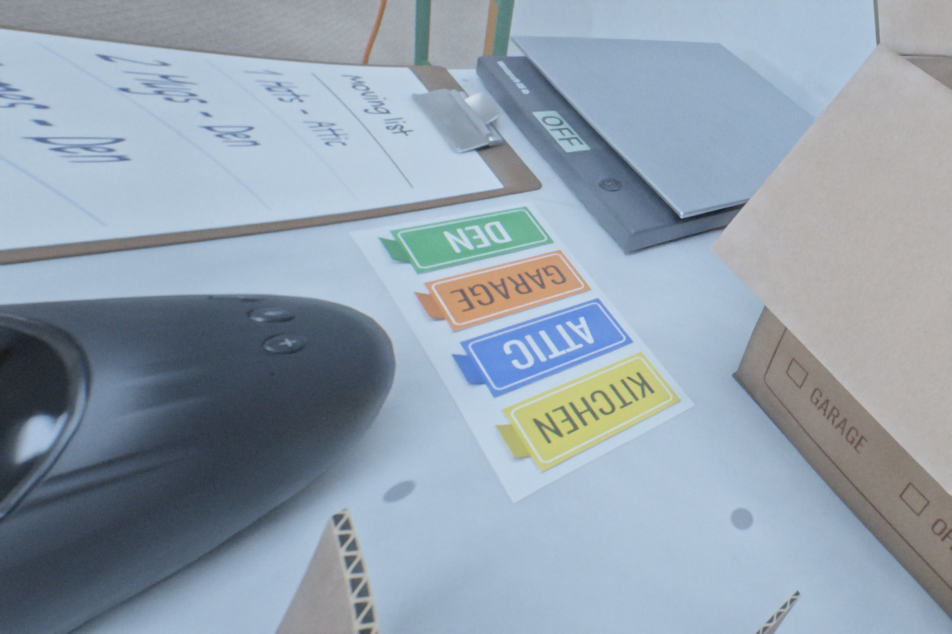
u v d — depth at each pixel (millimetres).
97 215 392
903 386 275
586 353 415
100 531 236
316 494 305
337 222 421
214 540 266
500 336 396
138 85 476
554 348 407
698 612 313
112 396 233
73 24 1578
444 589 288
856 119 320
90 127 439
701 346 466
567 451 352
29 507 226
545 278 454
